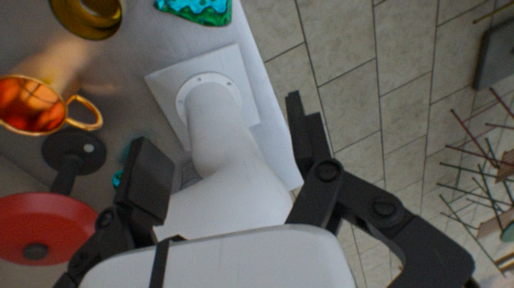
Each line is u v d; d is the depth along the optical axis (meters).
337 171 0.097
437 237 0.080
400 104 1.938
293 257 0.076
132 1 0.397
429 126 2.178
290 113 0.117
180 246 0.092
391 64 1.705
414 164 2.436
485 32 1.743
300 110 0.114
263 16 1.318
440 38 1.694
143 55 0.444
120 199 0.121
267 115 0.584
